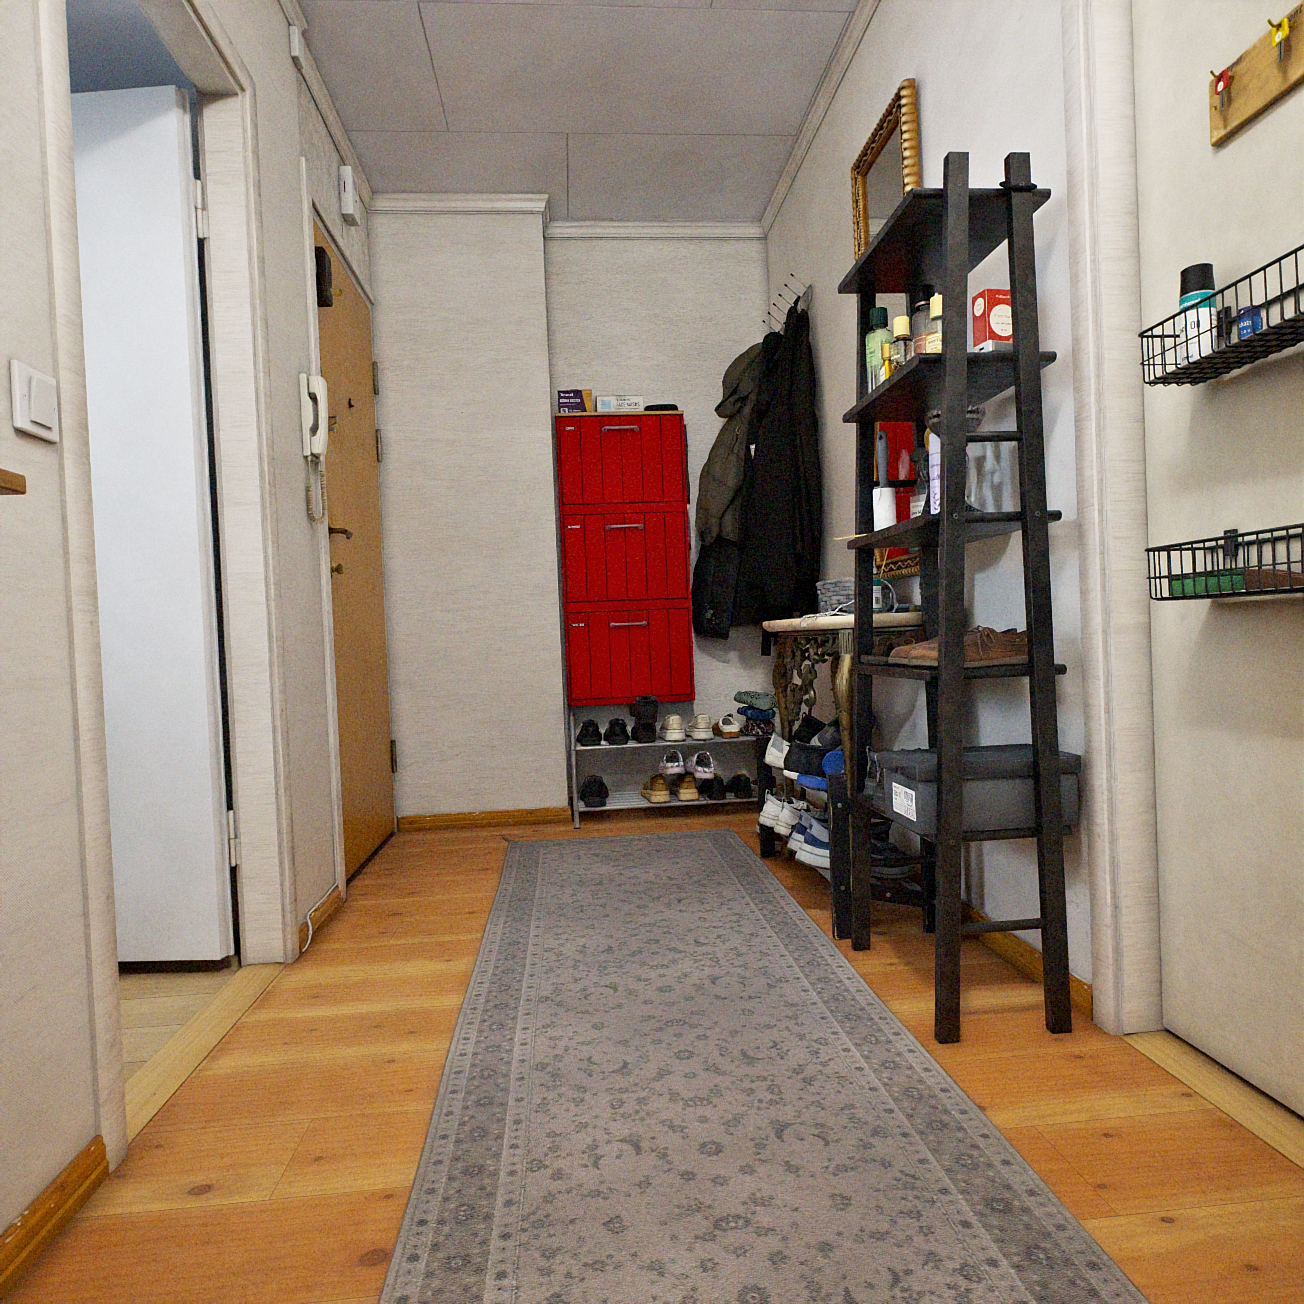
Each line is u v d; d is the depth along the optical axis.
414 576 3.377
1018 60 1.666
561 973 1.850
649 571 3.500
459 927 2.197
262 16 2.117
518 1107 1.324
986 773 1.503
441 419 3.377
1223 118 1.234
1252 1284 0.921
